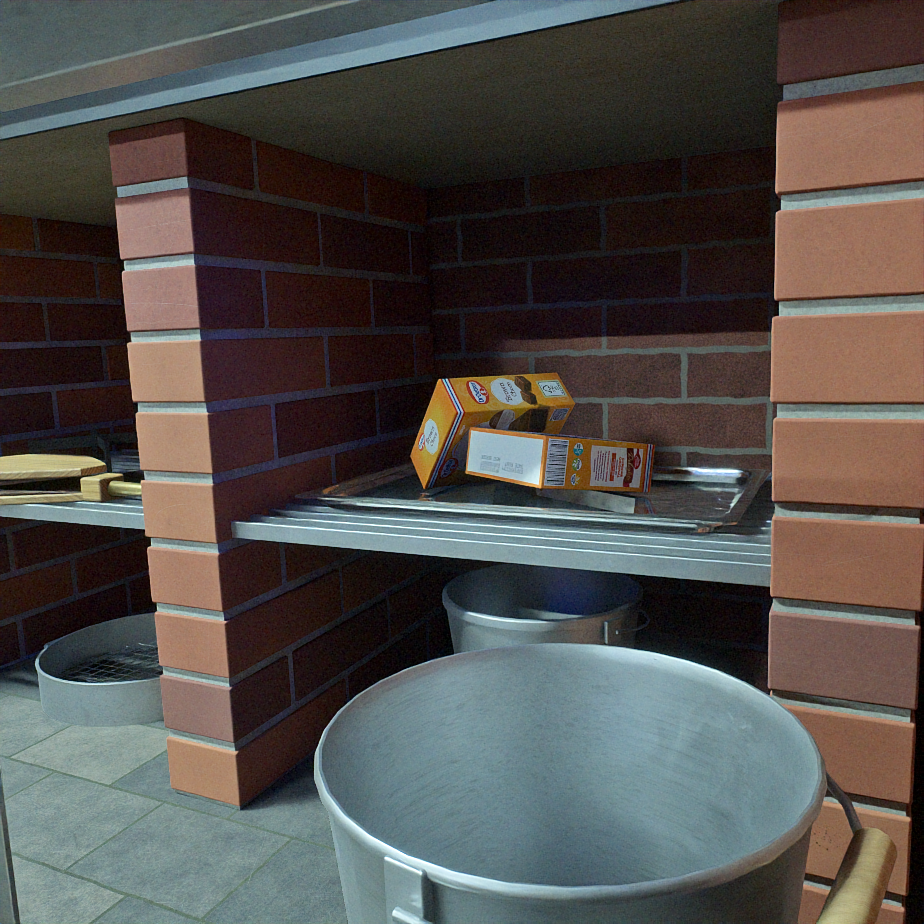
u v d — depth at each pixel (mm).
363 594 1265
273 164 1045
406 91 841
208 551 988
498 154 1152
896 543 662
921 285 628
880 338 645
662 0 639
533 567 1213
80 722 1276
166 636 1035
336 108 893
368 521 994
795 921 433
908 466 650
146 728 1260
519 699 627
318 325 1140
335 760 500
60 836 989
